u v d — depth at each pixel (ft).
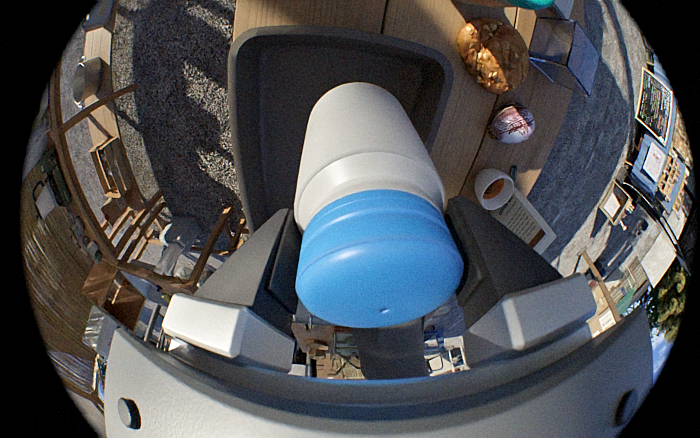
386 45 0.450
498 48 0.472
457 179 0.973
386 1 0.468
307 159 0.197
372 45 0.477
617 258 13.062
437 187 0.181
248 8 0.410
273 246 0.171
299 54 0.568
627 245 11.216
